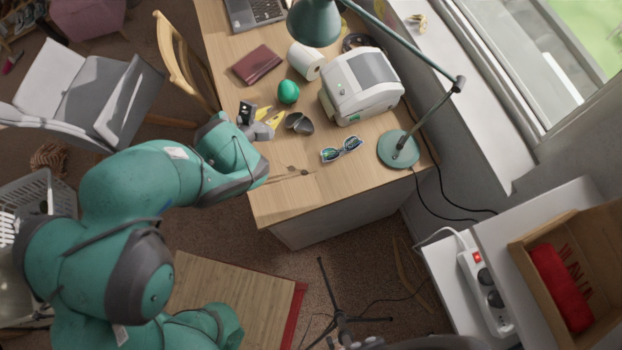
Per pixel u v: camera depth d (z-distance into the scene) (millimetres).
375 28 1167
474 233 462
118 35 2163
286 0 1136
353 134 978
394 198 1222
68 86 1416
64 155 1768
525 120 740
